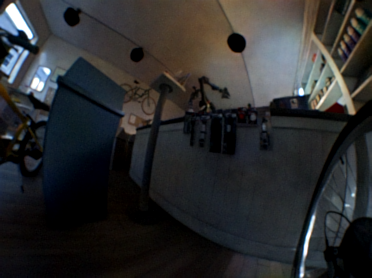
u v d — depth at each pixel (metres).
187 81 3.234
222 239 0.524
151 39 1.642
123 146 1.889
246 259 0.348
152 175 1.182
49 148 0.128
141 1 0.665
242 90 2.964
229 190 0.601
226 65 2.216
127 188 1.126
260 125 0.505
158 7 0.868
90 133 0.361
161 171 1.075
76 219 0.227
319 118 0.248
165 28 1.380
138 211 0.699
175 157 0.974
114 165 1.629
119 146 1.749
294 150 0.377
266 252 0.315
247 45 1.422
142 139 1.578
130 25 1.122
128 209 0.674
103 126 0.441
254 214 0.461
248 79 2.406
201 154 0.796
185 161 0.884
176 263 0.334
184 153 0.910
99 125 0.412
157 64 2.536
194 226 0.680
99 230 0.309
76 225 0.211
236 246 0.450
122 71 2.620
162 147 1.145
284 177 0.396
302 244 0.149
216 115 0.707
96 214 0.374
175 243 0.497
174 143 1.022
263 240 0.367
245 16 0.826
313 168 0.269
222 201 0.613
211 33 1.427
